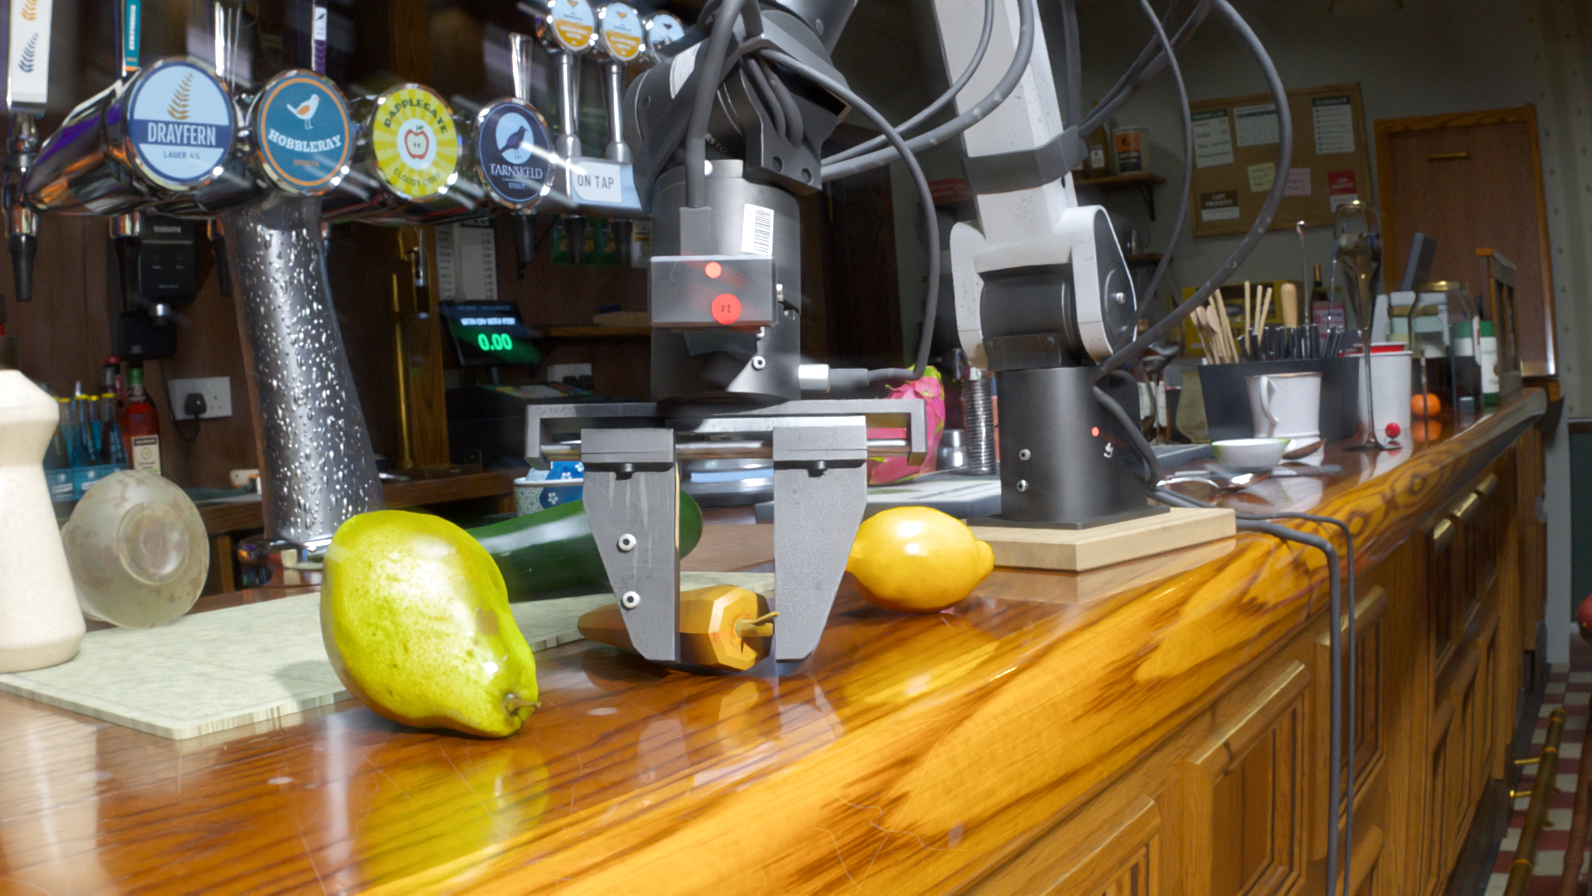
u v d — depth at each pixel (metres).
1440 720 1.977
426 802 0.361
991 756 0.456
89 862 0.304
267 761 0.410
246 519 2.289
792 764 0.386
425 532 0.437
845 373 0.526
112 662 0.577
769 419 0.515
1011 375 0.793
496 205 0.990
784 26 0.530
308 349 0.896
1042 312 0.781
